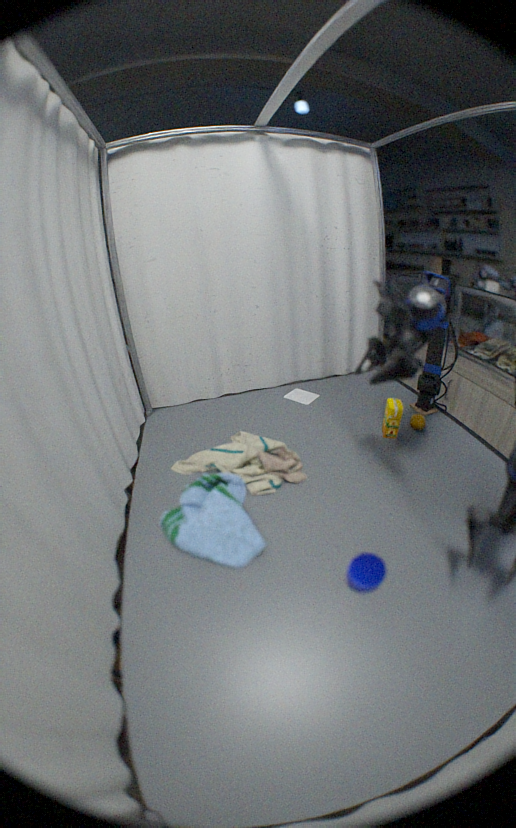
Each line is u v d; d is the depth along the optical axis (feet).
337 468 2.134
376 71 2.389
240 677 0.860
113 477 1.842
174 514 1.775
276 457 2.266
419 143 6.332
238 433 2.638
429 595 1.063
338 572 1.347
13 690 0.235
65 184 1.213
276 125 6.801
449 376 4.266
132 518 1.835
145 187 2.118
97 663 0.765
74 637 0.716
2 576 0.515
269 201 2.481
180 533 1.619
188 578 1.403
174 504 1.954
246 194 2.393
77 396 1.504
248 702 0.733
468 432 2.262
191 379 3.315
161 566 1.478
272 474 2.069
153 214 2.294
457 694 0.470
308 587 1.294
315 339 3.409
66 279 1.404
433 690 0.560
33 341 1.042
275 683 0.819
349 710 0.617
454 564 1.175
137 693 0.734
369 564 1.263
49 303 1.210
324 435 2.547
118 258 2.458
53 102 0.621
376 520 1.627
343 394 3.218
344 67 2.405
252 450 2.224
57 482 1.108
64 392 1.335
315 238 2.776
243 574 1.415
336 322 3.383
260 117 1.709
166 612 1.197
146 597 1.277
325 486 1.979
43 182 0.951
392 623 0.990
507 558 1.039
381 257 2.933
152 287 2.669
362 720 0.547
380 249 2.903
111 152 1.804
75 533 1.084
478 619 0.802
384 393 3.143
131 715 0.606
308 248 2.840
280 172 2.331
